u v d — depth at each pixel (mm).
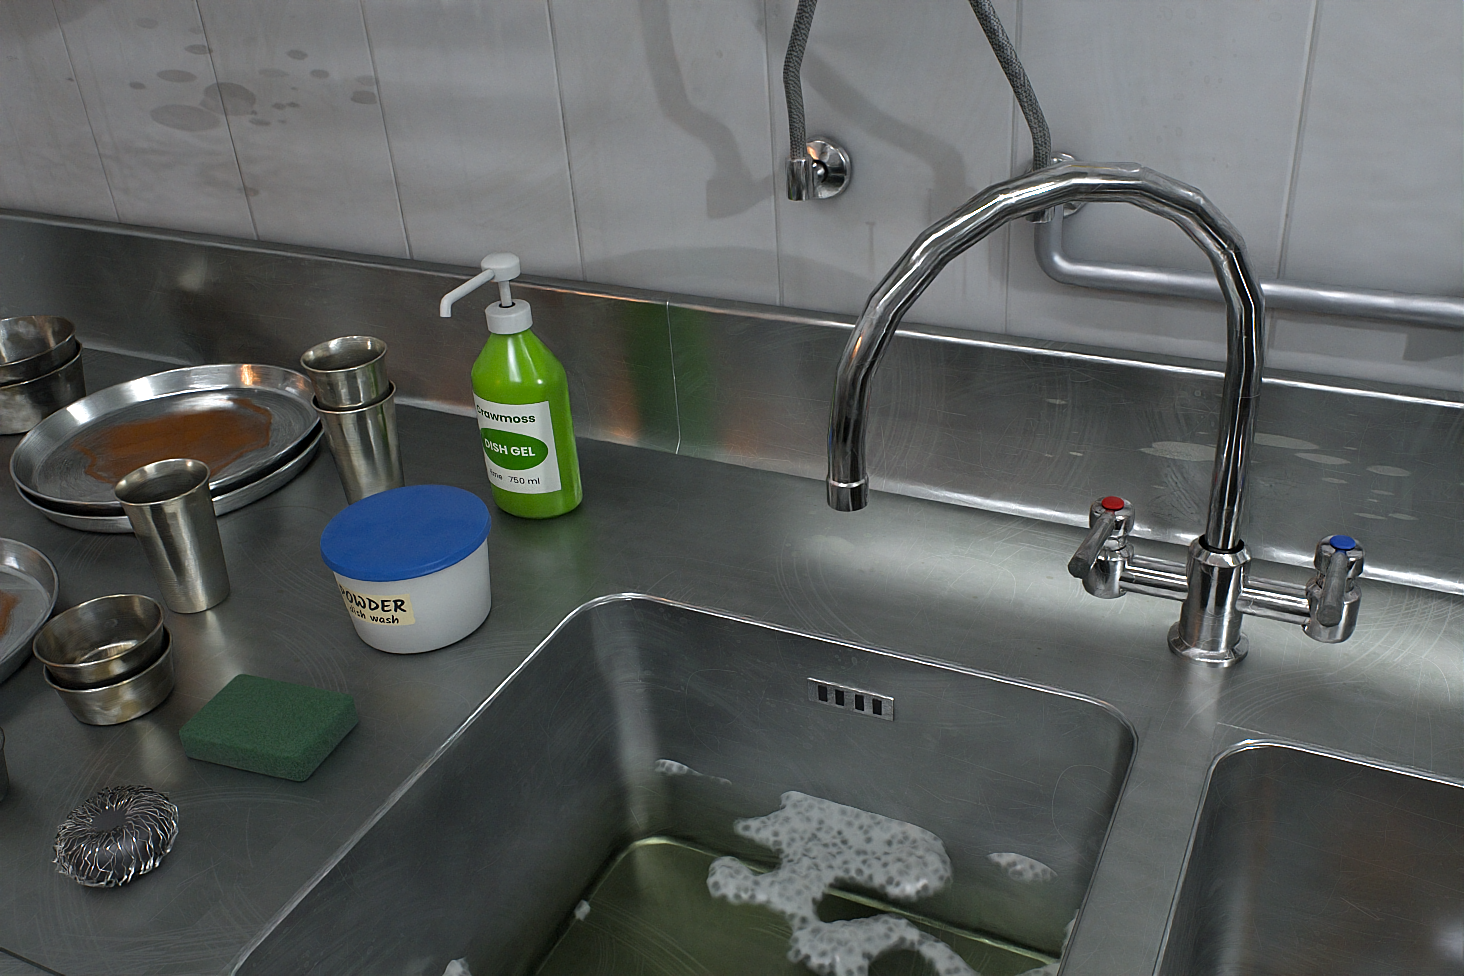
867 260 1130
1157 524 1104
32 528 1233
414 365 1385
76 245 1523
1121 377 1057
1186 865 806
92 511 1197
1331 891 925
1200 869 899
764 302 1193
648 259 1225
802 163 1050
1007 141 1030
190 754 939
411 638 1019
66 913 825
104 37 1383
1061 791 986
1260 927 964
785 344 1177
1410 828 877
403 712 972
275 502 1246
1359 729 894
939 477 1175
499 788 1005
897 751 1038
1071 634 1002
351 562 991
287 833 873
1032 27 982
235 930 805
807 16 949
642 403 1279
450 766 946
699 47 1103
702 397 1245
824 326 1152
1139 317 1052
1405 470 996
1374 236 950
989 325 1110
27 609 1116
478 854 993
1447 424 967
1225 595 936
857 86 1060
